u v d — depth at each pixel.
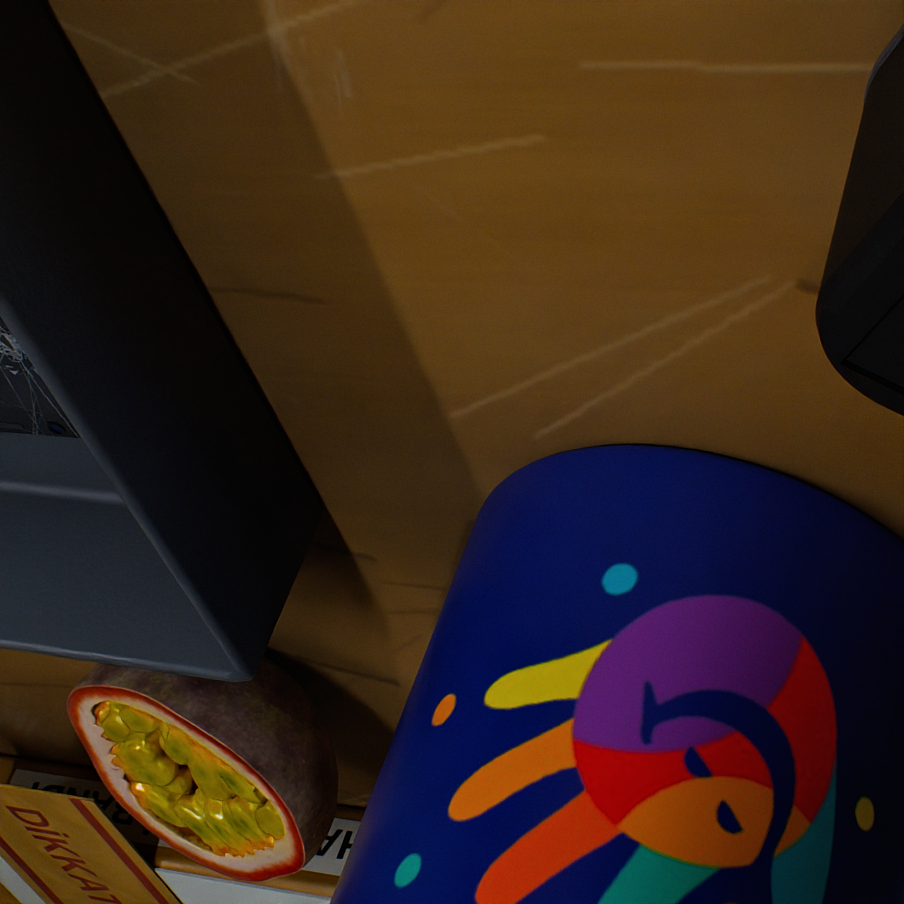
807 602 0.316
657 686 0.305
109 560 0.382
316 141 0.297
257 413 0.352
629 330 0.310
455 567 0.380
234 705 0.407
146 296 0.319
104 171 0.306
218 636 0.349
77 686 0.420
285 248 0.320
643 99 0.271
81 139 0.301
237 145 0.304
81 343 0.305
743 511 0.320
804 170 0.272
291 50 0.284
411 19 0.272
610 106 0.274
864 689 0.316
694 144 0.275
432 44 0.275
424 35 0.274
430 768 0.312
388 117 0.289
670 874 0.291
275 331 0.338
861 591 0.321
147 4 0.285
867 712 0.315
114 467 0.316
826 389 0.307
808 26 0.253
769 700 0.307
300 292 0.327
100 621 0.375
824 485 0.326
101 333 0.309
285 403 0.354
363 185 0.302
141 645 0.369
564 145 0.282
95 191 0.305
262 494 0.356
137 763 0.427
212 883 0.480
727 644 0.309
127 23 0.290
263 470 0.355
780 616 0.313
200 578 0.340
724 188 0.280
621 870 0.290
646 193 0.285
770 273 0.290
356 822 0.473
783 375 0.307
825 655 0.313
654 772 0.298
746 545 0.318
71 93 0.298
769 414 0.316
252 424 0.351
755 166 0.274
